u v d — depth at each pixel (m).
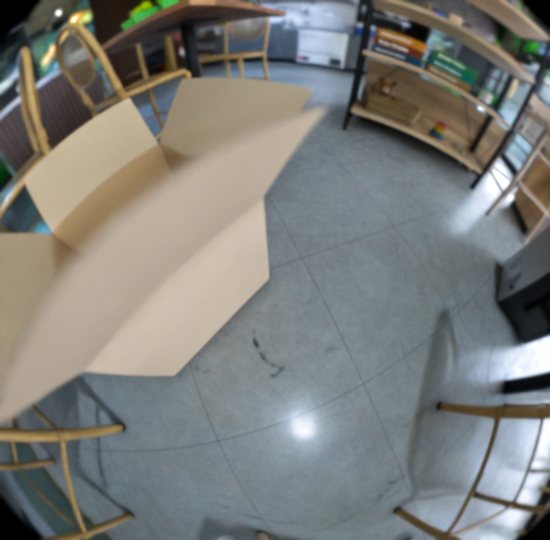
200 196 0.126
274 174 0.226
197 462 0.335
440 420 0.370
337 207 0.716
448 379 0.428
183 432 0.373
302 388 0.444
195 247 0.234
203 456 0.346
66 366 0.106
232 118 0.293
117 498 0.204
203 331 0.431
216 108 0.303
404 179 0.840
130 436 0.340
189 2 0.188
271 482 0.320
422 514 0.197
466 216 0.758
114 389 0.400
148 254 0.129
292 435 0.387
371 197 0.753
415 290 0.567
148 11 0.199
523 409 0.136
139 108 1.594
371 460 0.340
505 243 0.700
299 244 0.635
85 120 0.841
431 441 0.342
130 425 0.357
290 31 2.159
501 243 0.696
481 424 0.327
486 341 0.470
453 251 0.647
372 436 0.375
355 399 0.427
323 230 0.663
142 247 0.112
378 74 0.837
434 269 0.605
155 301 0.243
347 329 0.514
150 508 0.219
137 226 0.088
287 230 0.659
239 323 0.518
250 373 0.459
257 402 0.426
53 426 0.158
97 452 0.280
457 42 0.981
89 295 0.088
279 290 0.563
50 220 0.278
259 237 0.380
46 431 0.124
